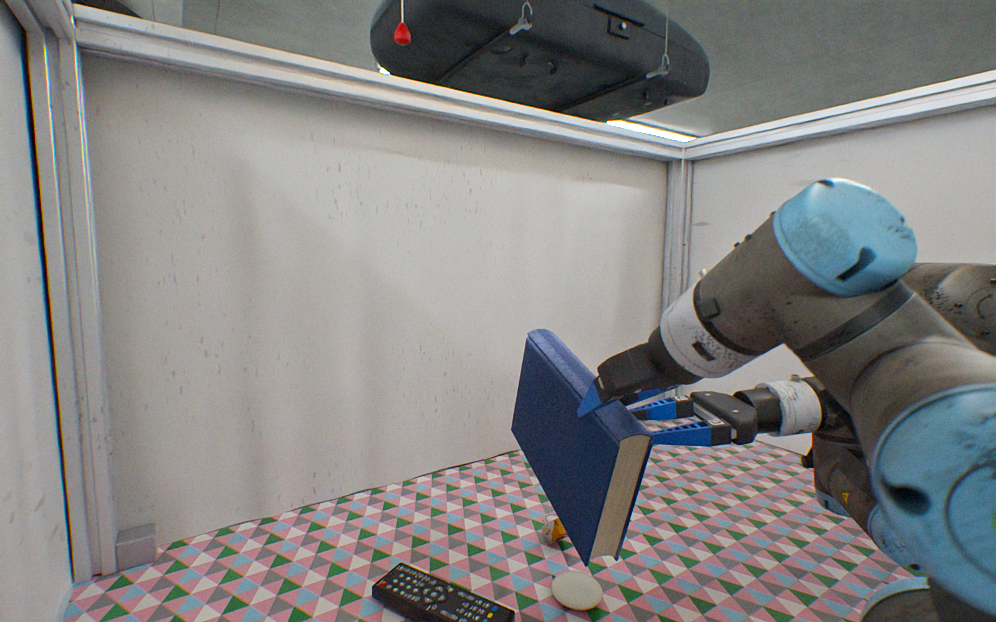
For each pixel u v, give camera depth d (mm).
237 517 689
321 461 747
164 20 2255
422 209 802
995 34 2923
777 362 982
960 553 130
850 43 3058
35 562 451
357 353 766
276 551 624
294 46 3159
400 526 685
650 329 1149
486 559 611
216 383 658
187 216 621
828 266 227
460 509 732
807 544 648
